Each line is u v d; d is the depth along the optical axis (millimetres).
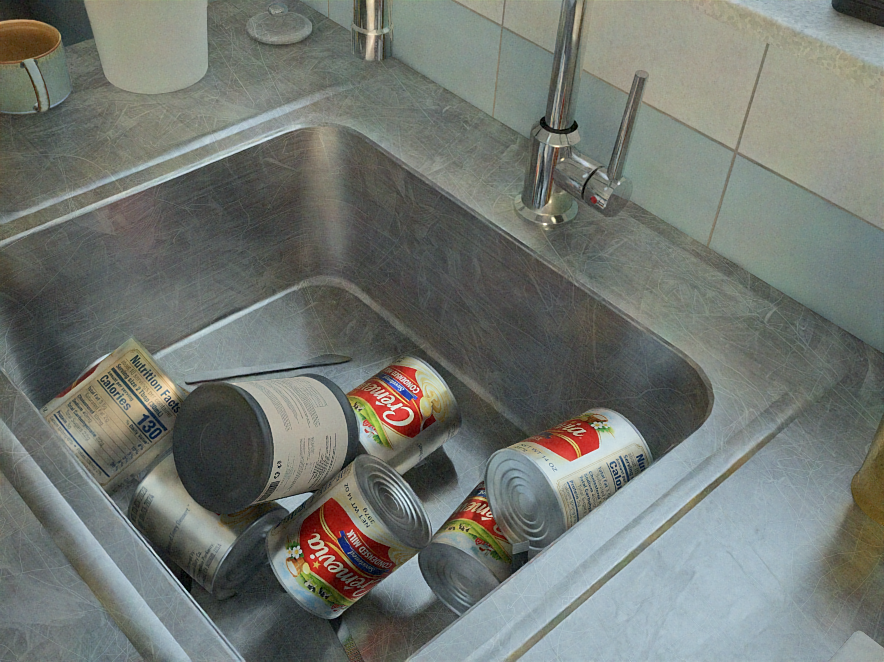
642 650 557
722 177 787
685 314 761
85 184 833
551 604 570
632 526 614
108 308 875
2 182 835
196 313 949
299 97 952
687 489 636
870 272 726
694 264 803
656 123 813
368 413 793
